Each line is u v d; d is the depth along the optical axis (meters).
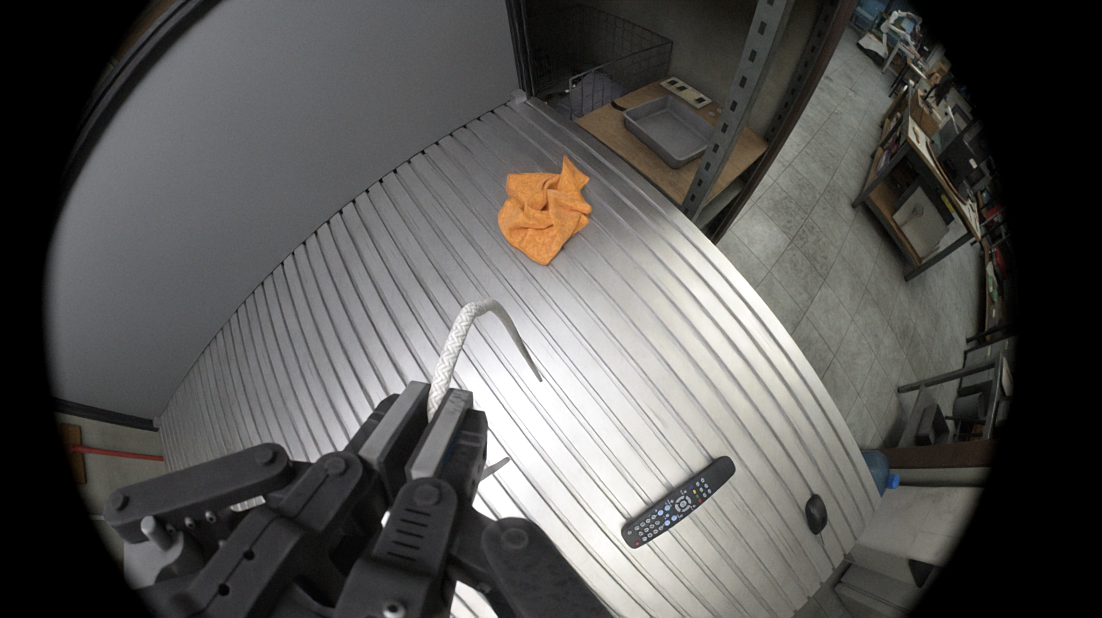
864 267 1.350
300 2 0.261
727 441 0.453
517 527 0.052
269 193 0.502
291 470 0.057
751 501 0.406
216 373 0.575
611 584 0.392
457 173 0.661
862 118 1.802
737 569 0.374
